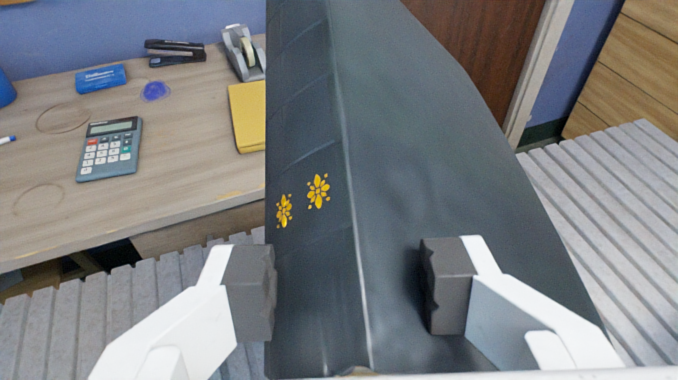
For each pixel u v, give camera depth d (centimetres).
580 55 156.9
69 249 63.5
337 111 12.3
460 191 15.0
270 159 13.8
